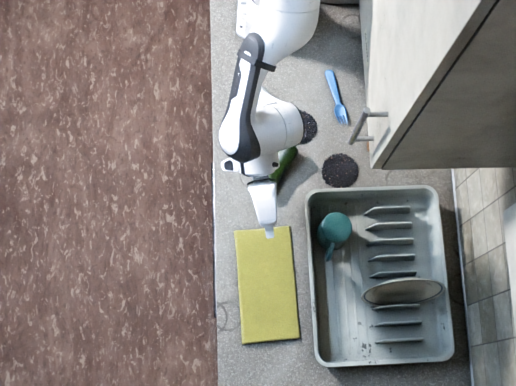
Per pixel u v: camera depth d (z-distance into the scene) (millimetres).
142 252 2892
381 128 1374
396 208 1962
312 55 2125
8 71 3035
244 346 1932
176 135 3005
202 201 2948
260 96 1631
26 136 2976
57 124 2993
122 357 2799
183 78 3062
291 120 1585
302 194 2031
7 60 3045
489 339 1813
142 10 3122
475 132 1282
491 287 1792
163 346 2815
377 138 1409
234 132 1533
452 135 1293
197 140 3004
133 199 2938
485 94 1119
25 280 2848
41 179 2939
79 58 3061
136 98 3033
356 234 2000
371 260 1968
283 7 1436
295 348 1937
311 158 2055
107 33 3092
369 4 1455
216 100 2081
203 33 3111
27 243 2880
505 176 1691
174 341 2821
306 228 1938
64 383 2768
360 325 1946
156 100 3035
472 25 909
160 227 2917
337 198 2014
